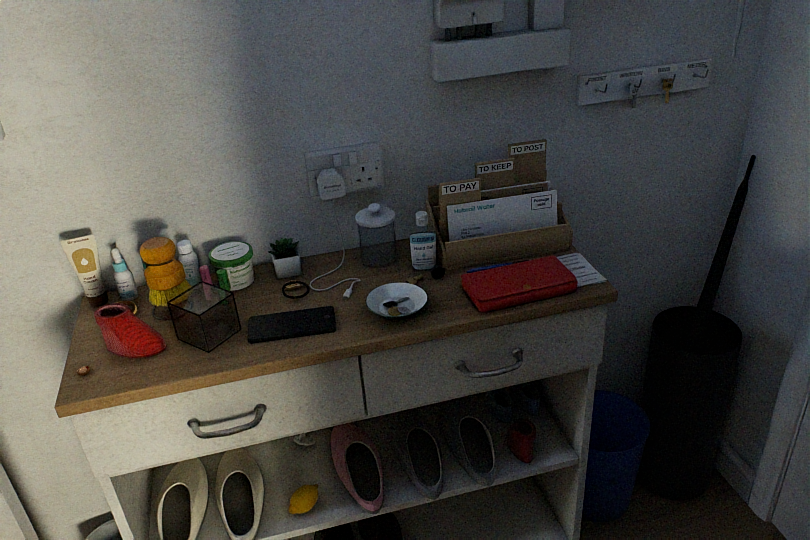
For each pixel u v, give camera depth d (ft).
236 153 4.264
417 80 4.339
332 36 4.077
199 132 4.145
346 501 4.701
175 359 3.772
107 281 4.447
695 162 5.203
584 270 4.295
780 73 4.757
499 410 5.222
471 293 4.045
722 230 5.600
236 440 3.945
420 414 5.189
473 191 4.327
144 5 3.744
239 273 4.284
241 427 3.736
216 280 4.463
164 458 3.874
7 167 3.959
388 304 4.043
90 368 3.746
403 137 4.498
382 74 4.263
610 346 5.904
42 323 4.470
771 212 5.082
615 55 4.609
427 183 4.704
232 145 4.234
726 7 4.651
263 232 4.565
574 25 4.433
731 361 5.276
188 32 3.865
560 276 4.117
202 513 4.605
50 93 3.832
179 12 3.804
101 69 3.840
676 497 5.968
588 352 4.334
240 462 4.824
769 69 4.848
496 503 5.763
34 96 3.818
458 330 3.928
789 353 5.167
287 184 4.447
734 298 5.668
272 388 3.835
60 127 3.930
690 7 4.583
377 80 4.273
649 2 4.491
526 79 4.526
